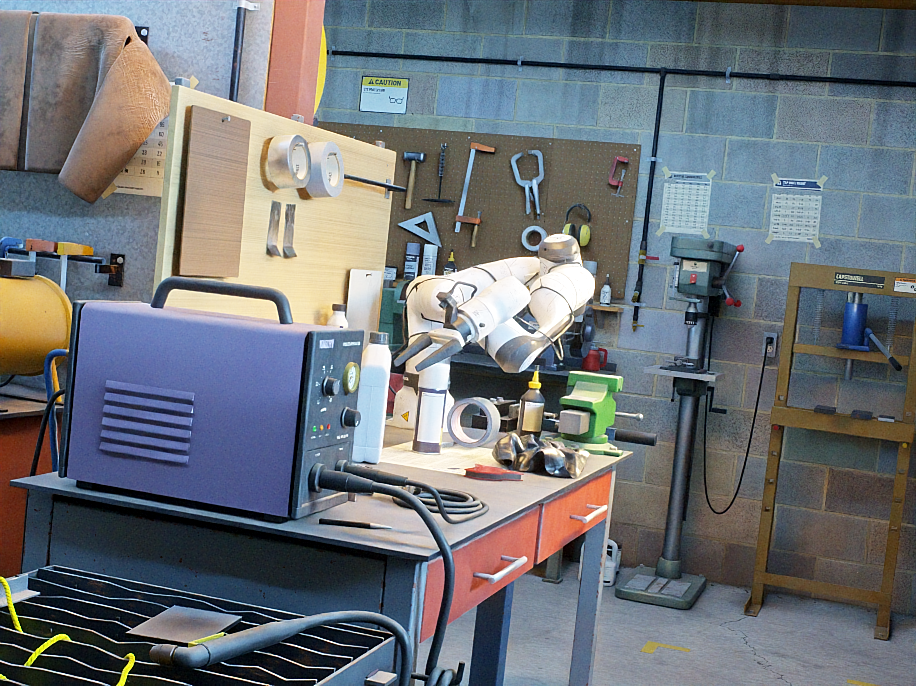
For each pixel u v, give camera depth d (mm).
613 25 6168
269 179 2849
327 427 2081
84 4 3304
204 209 2565
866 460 5855
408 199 6420
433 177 6441
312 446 2038
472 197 6380
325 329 2094
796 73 5911
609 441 6221
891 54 5786
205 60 3201
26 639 1697
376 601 1996
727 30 6003
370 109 6563
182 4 3217
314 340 2002
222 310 2722
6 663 1578
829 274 5566
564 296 3160
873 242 5825
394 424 3350
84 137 3042
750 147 5983
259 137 2784
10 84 3196
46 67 3165
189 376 2072
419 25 6472
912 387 5480
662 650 4852
